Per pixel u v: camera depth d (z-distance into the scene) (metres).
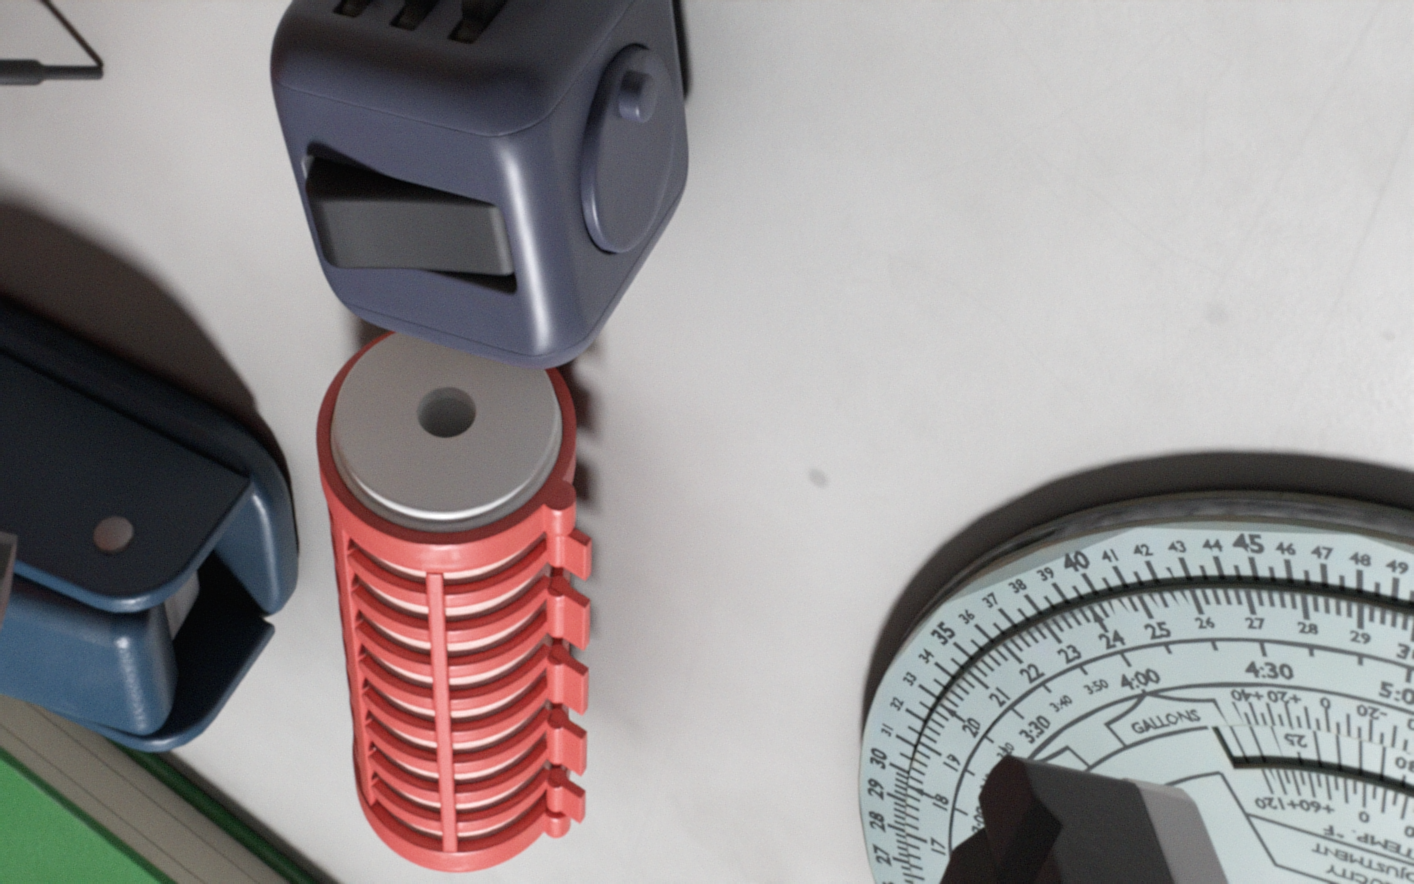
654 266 0.234
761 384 0.237
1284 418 0.203
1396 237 0.184
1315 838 0.229
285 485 0.296
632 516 0.265
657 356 0.243
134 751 0.379
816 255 0.220
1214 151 0.188
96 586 0.274
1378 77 0.176
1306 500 0.206
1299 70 0.179
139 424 0.292
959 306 0.215
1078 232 0.201
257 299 0.275
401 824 0.279
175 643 0.306
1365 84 0.177
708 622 0.271
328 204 0.190
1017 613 0.232
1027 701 0.239
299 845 0.375
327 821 0.364
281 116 0.192
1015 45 0.191
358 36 0.185
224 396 0.294
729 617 0.268
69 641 0.279
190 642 0.306
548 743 0.271
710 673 0.278
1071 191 0.198
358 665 0.258
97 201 0.279
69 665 0.284
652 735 0.295
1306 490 0.208
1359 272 0.189
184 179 0.266
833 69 0.203
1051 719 0.239
